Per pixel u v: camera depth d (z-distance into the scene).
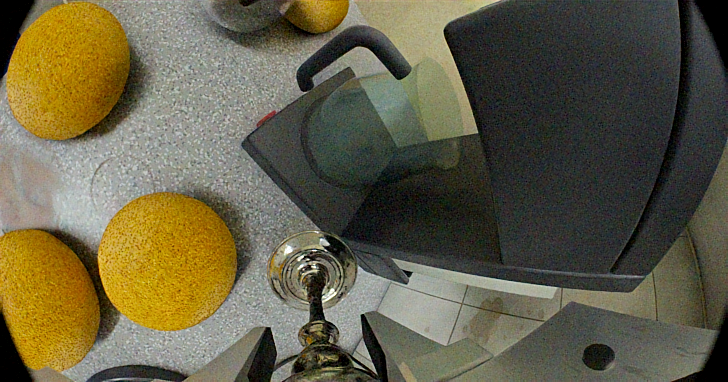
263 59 0.218
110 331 0.090
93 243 0.094
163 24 0.126
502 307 0.248
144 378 0.091
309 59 0.149
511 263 0.117
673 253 0.105
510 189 0.080
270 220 0.230
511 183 0.077
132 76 0.115
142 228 0.097
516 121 0.059
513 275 0.126
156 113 0.139
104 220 0.104
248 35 0.200
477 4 0.256
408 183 0.263
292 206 0.251
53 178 0.065
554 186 0.066
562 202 0.068
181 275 0.109
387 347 0.054
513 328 0.217
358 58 0.342
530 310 0.220
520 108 0.055
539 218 0.081
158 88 0.137
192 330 0.153
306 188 0.228
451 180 0.222
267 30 0.217
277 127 0.203
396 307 0.346
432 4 0.295
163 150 0.147
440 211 0.199
